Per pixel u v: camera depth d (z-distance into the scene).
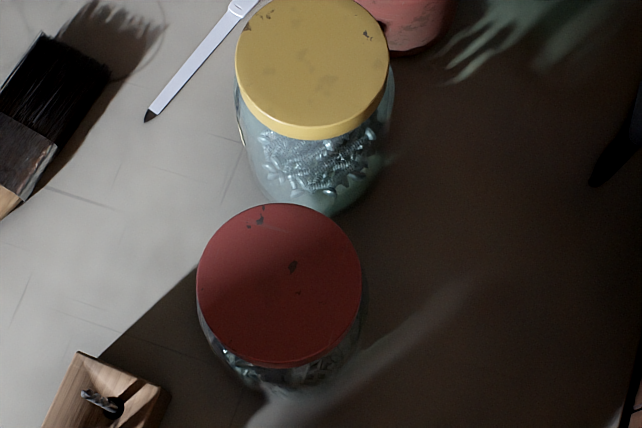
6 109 0.571
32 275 0.557
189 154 0.577
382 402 0.533
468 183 0.568
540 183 0.567
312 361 0.429
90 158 0.577
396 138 0.577
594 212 0.562
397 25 0.550
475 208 0.564
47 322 0.549
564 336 0.542
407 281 0.552
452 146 0.575
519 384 0.535
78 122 0.581
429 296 0.550
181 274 0.556
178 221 0.565
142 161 0.576
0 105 0.573
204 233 0.563
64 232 0.564
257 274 0.426
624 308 0.545
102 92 0.589
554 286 0.550
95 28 0.602
